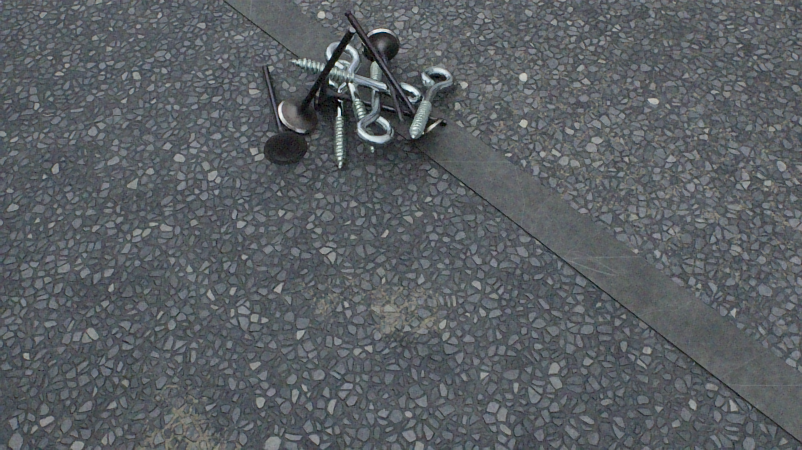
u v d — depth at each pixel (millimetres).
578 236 419
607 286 400
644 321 388
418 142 463
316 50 513
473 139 463
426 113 433
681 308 391
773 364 372
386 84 459
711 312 389
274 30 527
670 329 385
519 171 447
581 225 423
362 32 427
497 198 436
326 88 463
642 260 409
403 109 466
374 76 475
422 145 461
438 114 476
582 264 409
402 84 475
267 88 485
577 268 407
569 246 416
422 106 440
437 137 464
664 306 392
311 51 513
